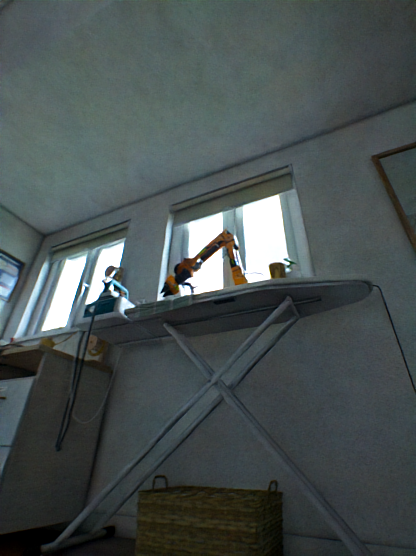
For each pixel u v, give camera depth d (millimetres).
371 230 1526
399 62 1683
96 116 1975
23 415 1232
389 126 1838
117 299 1456
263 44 1618
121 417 1583
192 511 876
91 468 1471
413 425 1062
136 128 2046
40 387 1321
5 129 2061
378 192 1626
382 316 1293
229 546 802
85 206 2692
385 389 1152
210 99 1874
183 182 2447
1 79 1787
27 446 1215
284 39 1598
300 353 1361
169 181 2440
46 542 1180
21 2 1642
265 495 1075
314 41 1604
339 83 1781
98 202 2648
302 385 1287
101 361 1774
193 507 879
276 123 2003
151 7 1491
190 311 1319
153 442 1097
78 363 1540
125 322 1433
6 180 2445
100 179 2428
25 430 1221
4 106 1925
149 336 1590
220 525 832
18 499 1143
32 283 2685
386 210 1548
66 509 1309
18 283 2686
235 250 1575
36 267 2804
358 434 1116
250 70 1729
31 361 1530
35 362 1545
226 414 1360
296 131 2049
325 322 1385
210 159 2255
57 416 1365
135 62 1700
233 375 1442
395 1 1461
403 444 1047
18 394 1294
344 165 1830
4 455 1151
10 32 1702
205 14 1512
